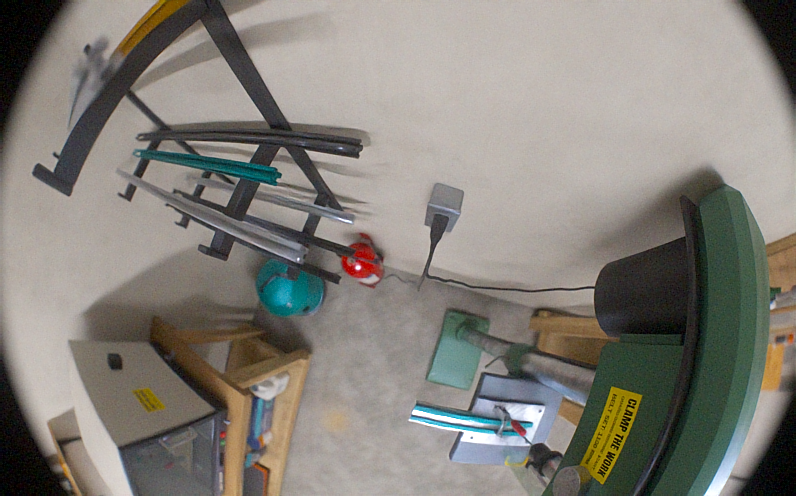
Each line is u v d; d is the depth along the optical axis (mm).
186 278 822
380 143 331
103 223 346
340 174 469
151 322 608
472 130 250
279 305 1068
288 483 1080
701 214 108
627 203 236
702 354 76
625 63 91
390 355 1389
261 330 1387
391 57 182
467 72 177
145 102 273
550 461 268
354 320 1453
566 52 115
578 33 94
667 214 201
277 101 277
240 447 497
